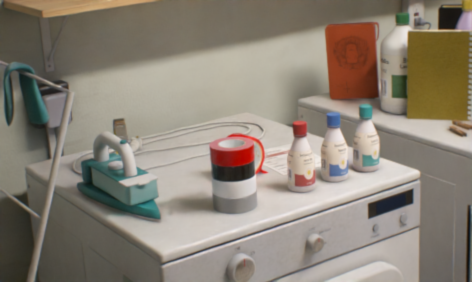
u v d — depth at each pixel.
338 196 1.906
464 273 2.244
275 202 1.890
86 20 2.349
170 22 2.493
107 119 2.447
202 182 2.033
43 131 2.347
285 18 2.717
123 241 1.804
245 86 2.687
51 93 2.283
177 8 2.496
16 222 2.360
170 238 1.740
